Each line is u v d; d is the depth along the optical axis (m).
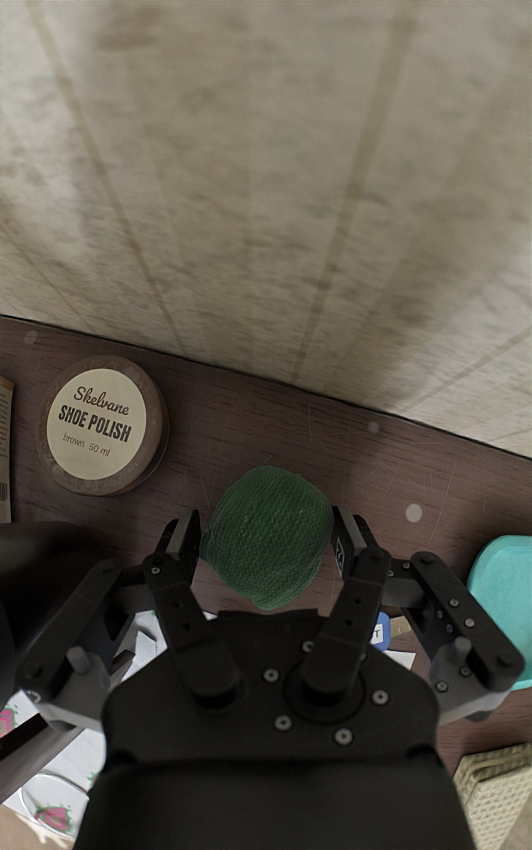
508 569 0.162
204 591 0.165
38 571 0.098
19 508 0.172
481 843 0.088
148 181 0.072
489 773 0.113
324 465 0.181
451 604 0.083
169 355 0.195
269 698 0.062
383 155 0.051
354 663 0.062
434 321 0.097
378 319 0.107
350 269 0.087
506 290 0.071
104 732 0.052
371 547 0.117
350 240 0.077
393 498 0.177
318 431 0.185
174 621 0.080
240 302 0.122
